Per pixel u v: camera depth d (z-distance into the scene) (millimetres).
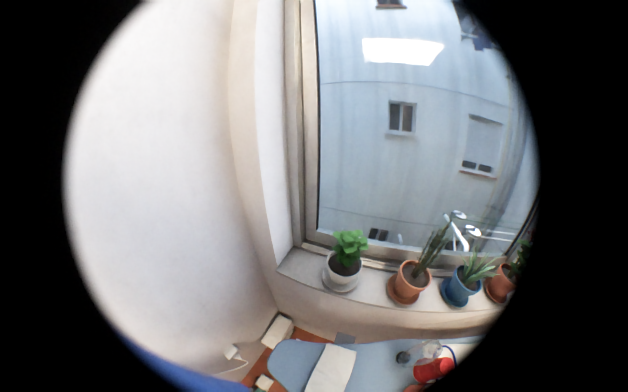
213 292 281
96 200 65
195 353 158
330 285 341
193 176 239
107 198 83
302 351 215
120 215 103
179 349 123
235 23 190
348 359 173
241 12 171
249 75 230
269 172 332
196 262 245
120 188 105
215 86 236
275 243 399
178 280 193
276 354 204
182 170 214
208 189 277
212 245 292
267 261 447
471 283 146
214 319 264
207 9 124
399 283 258
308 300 441
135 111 108
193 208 244
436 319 193
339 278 301
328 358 184
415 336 257
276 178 363
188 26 118
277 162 357
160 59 110
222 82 248
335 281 330
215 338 247
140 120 120
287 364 176
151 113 135
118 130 89
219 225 313
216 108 257
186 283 211
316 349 219
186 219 228
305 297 440
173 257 193
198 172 249
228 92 271
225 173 317
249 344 413
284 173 397
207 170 269
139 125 121
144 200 146
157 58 104
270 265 450
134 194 128
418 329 240
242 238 394
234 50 222
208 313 250
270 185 343
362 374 126
